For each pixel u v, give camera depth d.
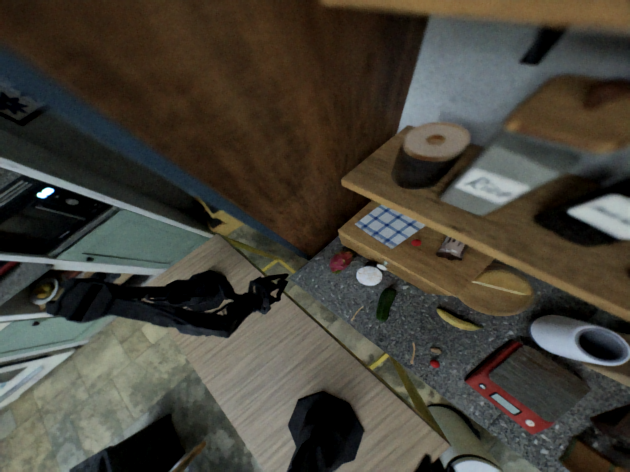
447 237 0.540
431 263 0.560
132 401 1.614
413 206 0.396
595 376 0.553
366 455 0.557
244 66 0.186
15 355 1.465
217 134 0.216
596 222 0.264
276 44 0.190
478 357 0.616
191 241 1.784
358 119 0.362
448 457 0.906
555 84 0.207
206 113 0.194
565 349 0.505
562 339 0.508
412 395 0.764
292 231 0.540
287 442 0.601
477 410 0.574
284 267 1.782
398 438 0.557
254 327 0.743
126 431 1.541
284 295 0.765
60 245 1.137
